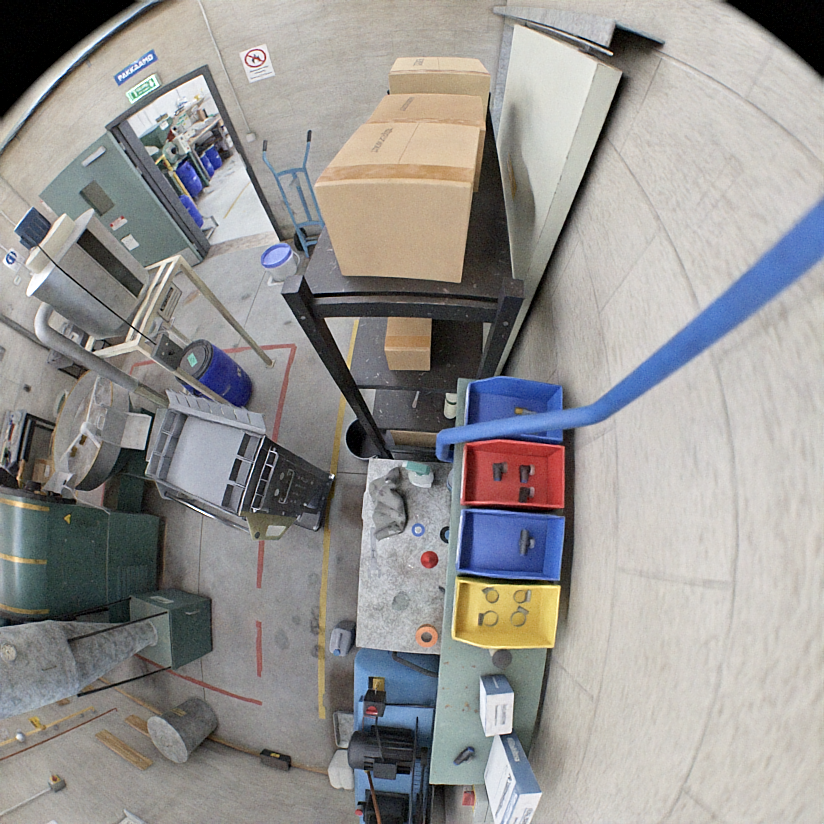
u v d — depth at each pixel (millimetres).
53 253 455
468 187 305
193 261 2530
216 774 1458
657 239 256
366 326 927
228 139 2818
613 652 344
